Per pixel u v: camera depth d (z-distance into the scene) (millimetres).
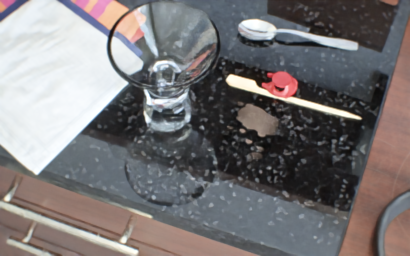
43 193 923
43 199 938
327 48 911
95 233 866
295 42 914
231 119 860
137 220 881
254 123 857
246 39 915
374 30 926
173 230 877
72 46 884
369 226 919
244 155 838
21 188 935
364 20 933
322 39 911
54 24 899
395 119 994
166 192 814
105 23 912
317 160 836
